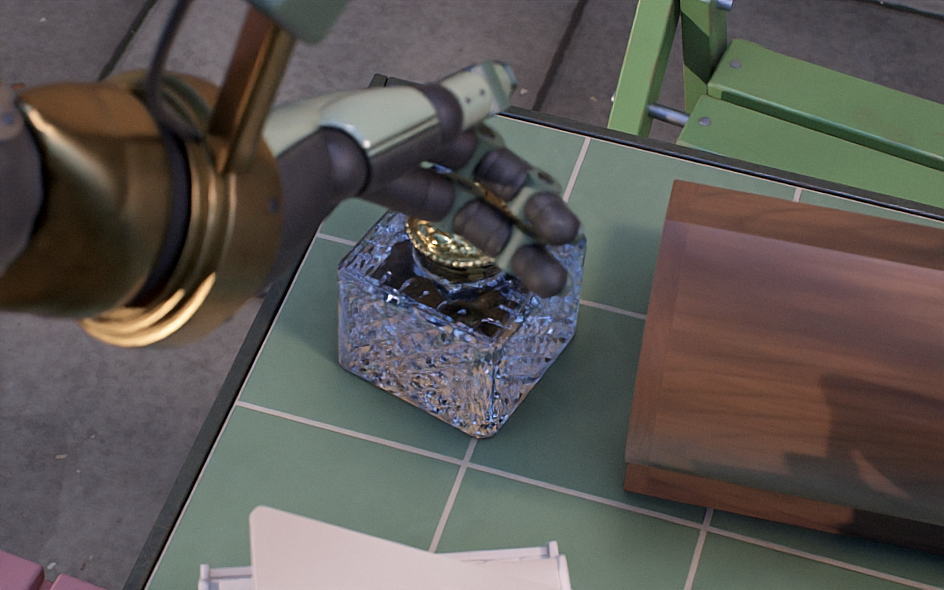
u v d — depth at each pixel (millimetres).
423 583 669
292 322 887
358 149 537
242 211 484
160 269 482
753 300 704
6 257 446
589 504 832
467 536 820
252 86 460
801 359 710
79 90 464
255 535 641
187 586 800
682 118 1366
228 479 833
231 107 470
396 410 859
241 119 468
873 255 696
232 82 467
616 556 816
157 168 471
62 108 454
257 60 455
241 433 848
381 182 545
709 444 746
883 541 824
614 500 834
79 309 478
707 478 783
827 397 715
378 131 540
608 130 969
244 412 855
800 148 1330
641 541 821
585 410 863
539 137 965
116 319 497
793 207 711
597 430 856
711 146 1328
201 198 481
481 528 823
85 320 503
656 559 816
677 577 811
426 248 816
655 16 1334
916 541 820
